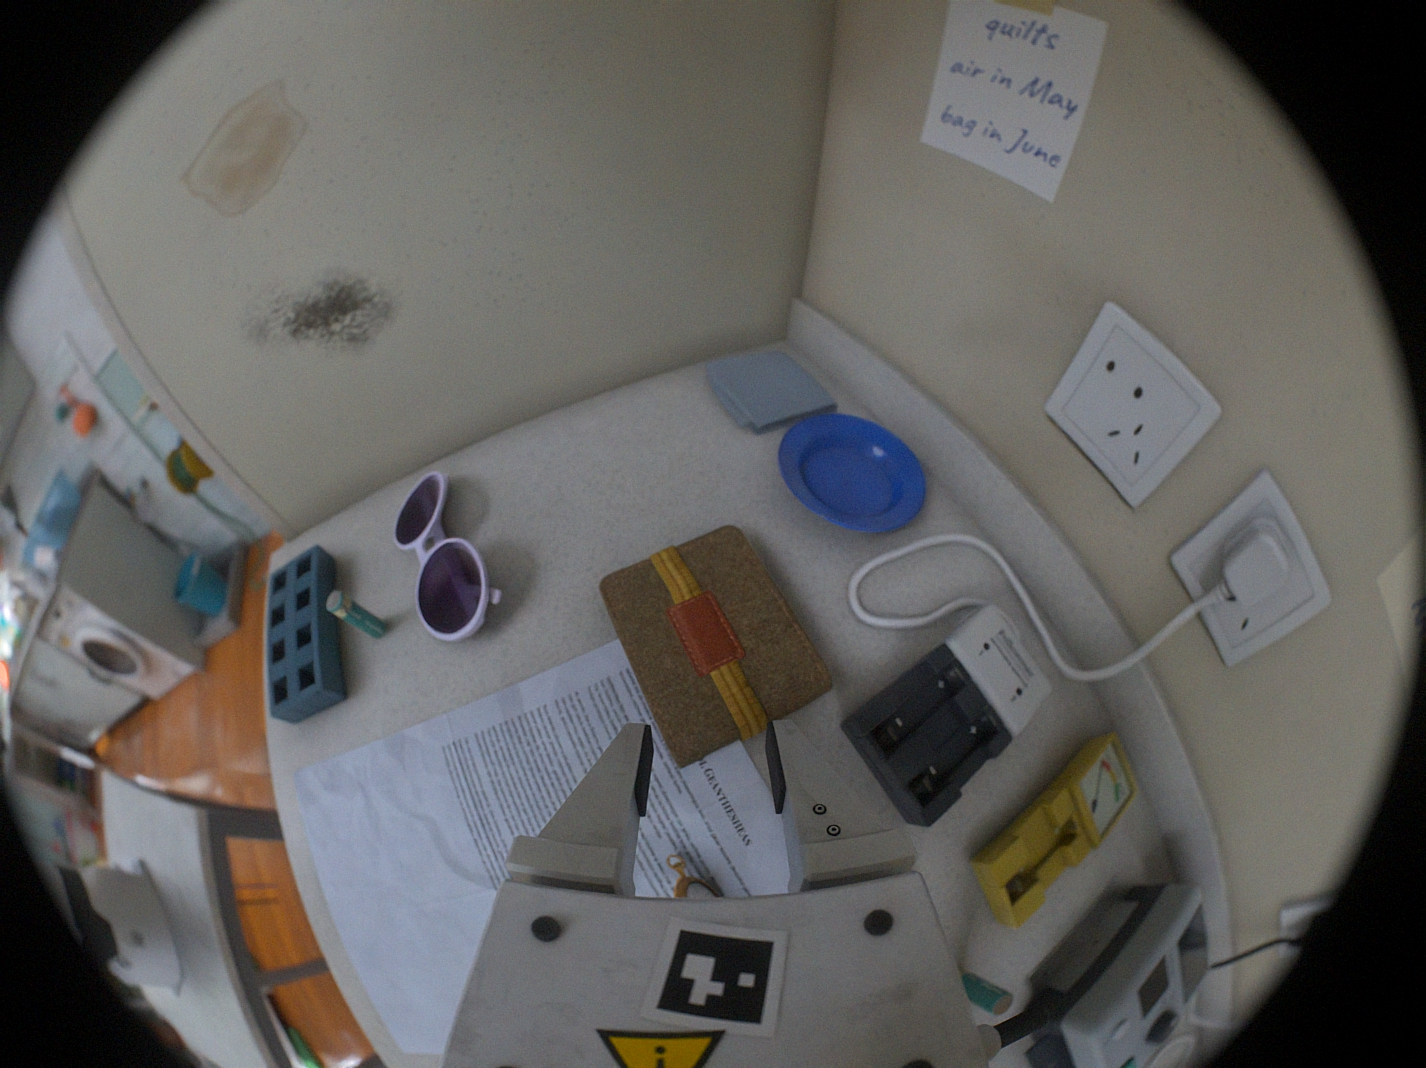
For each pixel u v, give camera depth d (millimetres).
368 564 257
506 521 276
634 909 66
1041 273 149
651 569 236
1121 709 175
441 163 143
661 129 182
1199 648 119
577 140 170
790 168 236
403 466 297
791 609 221
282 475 228
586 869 79
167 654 742
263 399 179
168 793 200
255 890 534
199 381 131
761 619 218
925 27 85
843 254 280
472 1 60
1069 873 135
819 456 298
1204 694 113
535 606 243
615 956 54
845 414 300
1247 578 73
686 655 209
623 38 117
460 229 184
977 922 133
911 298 247
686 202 237
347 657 219
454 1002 108
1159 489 133
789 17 118
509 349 273
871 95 157
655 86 153
